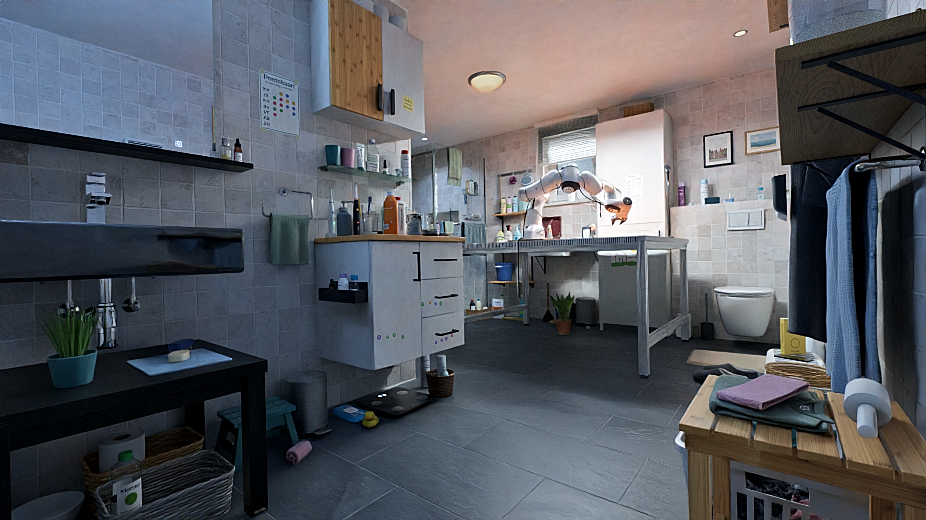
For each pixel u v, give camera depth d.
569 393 2.166
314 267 1.973
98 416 0.928
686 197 3.754
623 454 1.498
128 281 1.415
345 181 2.119
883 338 1.039
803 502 1.018
